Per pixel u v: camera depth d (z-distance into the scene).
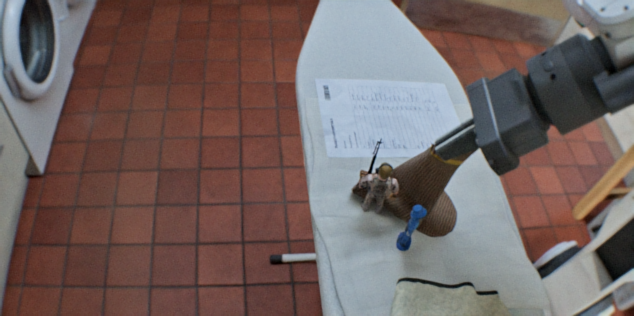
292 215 1.641
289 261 1.526
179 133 1.792
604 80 0.356
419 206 0.545
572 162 1.965
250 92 1.956
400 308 0.537
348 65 0.795
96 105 1.835
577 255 0.813
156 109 1.851
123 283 1.423
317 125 0.706
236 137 1.809
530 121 0.417
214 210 1.616
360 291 0.562
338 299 0.555
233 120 1.858
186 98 1.900
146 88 1.911
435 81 0.801
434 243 0.613
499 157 0.439
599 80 0.361
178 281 1.453
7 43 1.202
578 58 0.377
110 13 2.198
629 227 0.740
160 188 1.640
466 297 0.551
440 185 0.567
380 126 0.720
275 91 1.979
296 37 2.204
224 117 1.861
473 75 2.212
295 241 1.588
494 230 0.632
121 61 1.995
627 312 1.548
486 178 0.687
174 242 1.529
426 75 0.807
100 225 1.528
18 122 1.369
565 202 1.823
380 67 0.803
